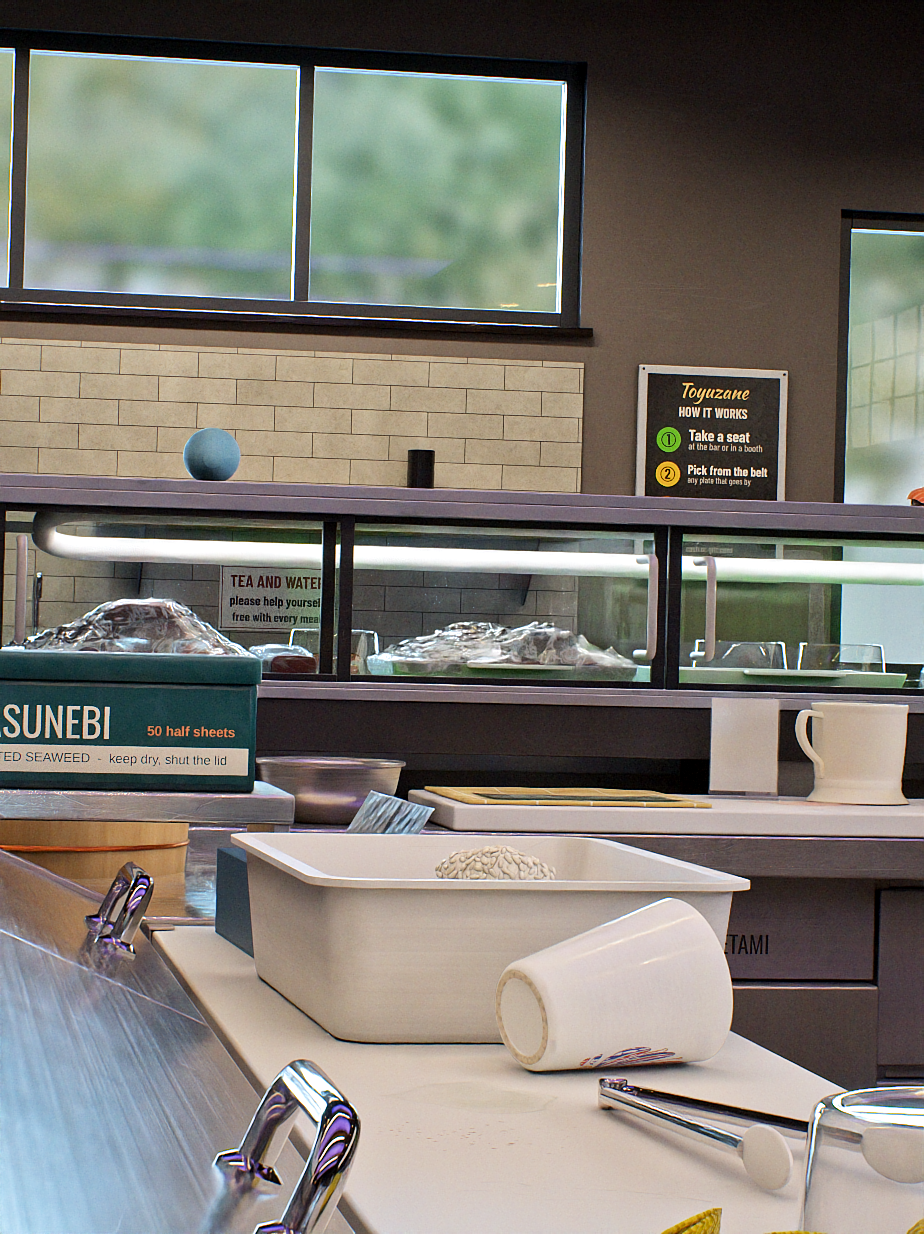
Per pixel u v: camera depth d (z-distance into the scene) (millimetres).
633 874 1853
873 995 3023
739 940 3028
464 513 3179
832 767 3119
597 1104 1432
